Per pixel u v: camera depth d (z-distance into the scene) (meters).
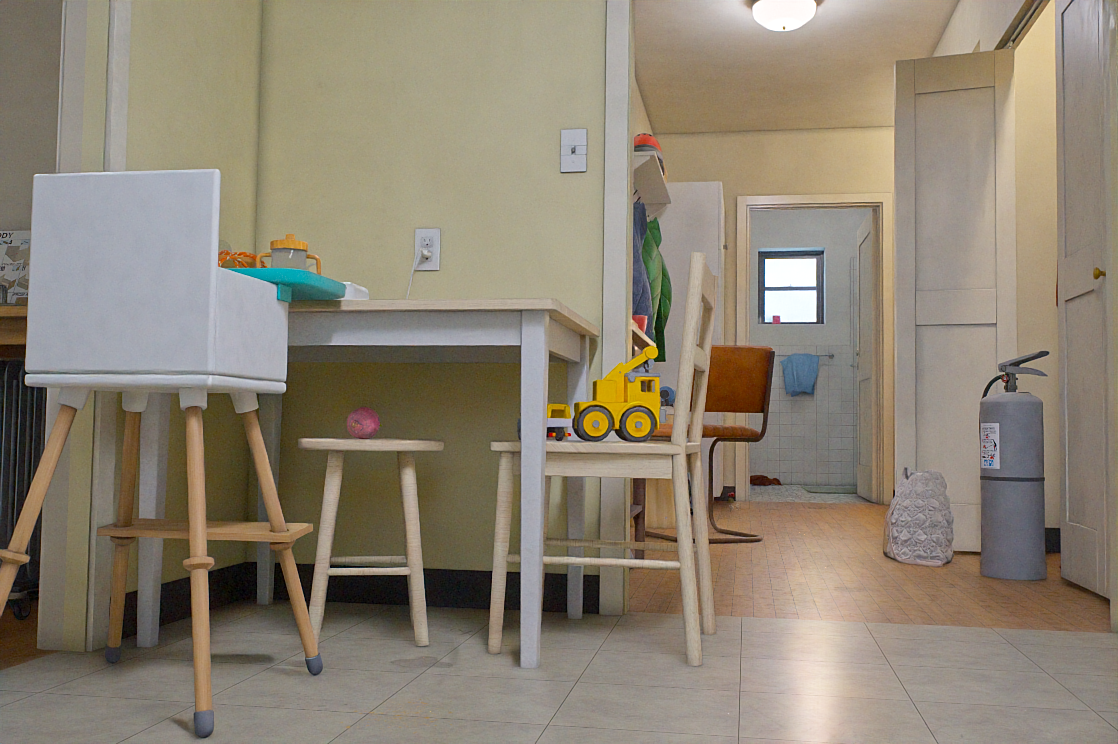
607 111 2.877
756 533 5.089
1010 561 3.607
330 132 3.026
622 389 2.494
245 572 2.986
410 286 2.960
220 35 2.837
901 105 4.505
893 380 7.261
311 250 3.016
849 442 9.698
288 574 2.050
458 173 2.954
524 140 2.927
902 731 1.751
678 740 1.682
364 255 2.988
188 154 2.677
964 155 4.408
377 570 2.374
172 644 2.353
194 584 1.717
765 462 9.816
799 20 5.168
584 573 2.833
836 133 7.418
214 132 2.807
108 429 2.323
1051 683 2.104
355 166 3.007
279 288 2.011
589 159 2.893
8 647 2.298
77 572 2.278
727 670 2.177
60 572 2.285
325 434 2.979
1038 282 4.533
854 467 9.678
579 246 2.884
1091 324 3.301
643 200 6.516
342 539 2.953
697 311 2.260
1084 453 3.363
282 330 2.037
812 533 5.130
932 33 5.631
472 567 2.886
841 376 9.742
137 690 1.946
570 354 2.618
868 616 2.840
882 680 2.109
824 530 5.294
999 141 4.354
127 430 2.054
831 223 9.841
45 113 3.185
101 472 2.299
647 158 5.442
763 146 7.500
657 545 2.597
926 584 3.456
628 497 2.881
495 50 2.956
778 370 9.842
